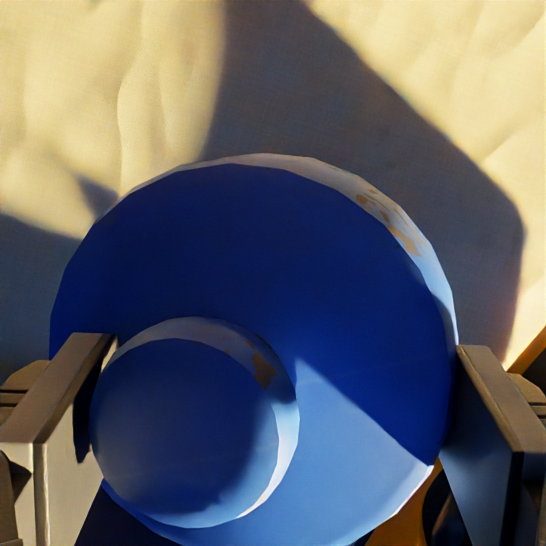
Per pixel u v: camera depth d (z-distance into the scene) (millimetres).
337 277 113
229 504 93
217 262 116
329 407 116
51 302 262
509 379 108
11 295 260
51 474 85
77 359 104
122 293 120
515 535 90
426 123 262
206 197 115
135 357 93
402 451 115
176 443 93
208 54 252
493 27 258
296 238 113
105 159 255
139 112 253
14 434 84
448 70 259
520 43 260
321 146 260
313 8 252
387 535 260
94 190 257
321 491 119
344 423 116
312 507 119
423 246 124
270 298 115
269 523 121
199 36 251
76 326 122
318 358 115
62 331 123
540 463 88
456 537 240
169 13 248
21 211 256
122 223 118
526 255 274
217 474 93
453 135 264
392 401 114
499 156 266
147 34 249
